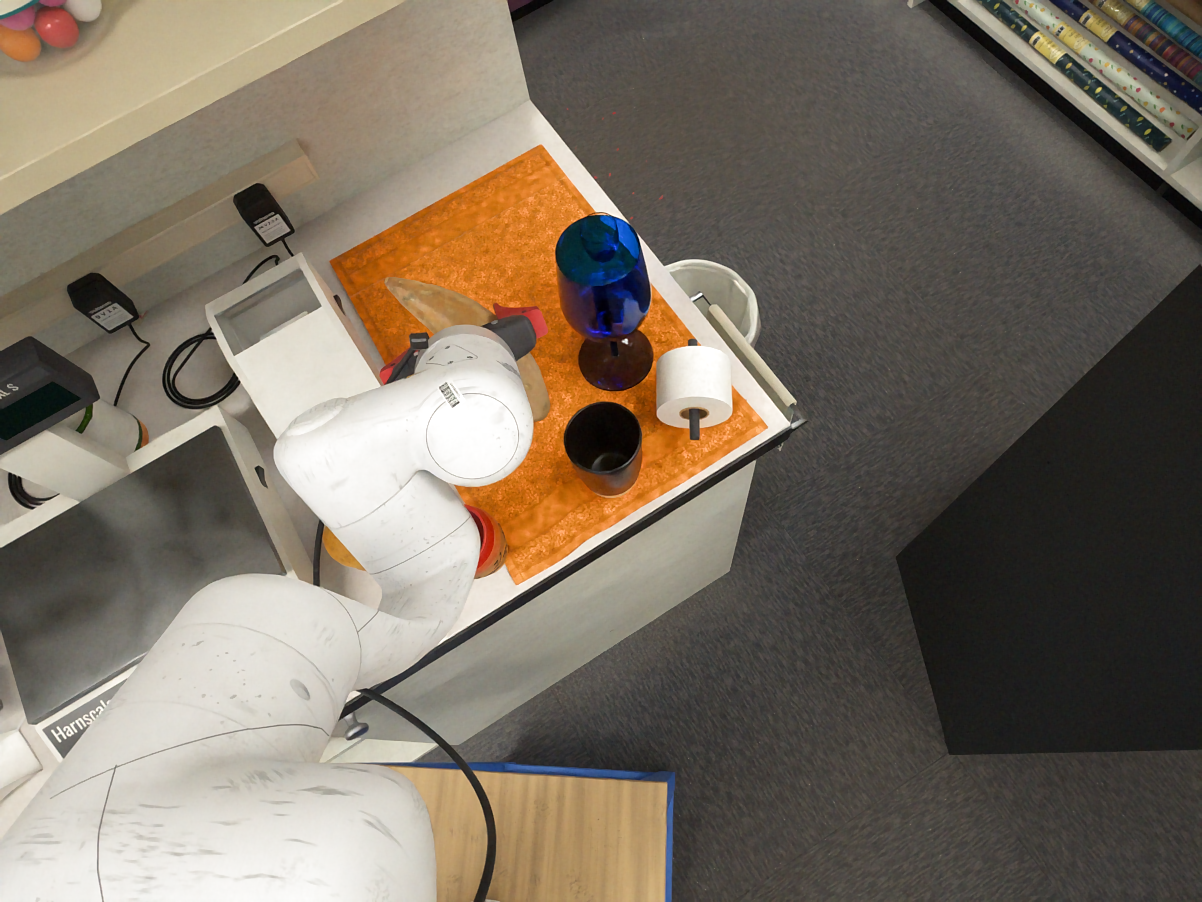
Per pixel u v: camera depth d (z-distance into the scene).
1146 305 1.770
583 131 2.128
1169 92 1.839
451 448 0.448
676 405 0.793
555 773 1.424
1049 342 1.763
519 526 0.828
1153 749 0.840
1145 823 1.413
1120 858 1.398
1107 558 0.871
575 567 0.825
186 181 0.876
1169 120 1.786
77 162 0.502
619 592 1.177
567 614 1.111
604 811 0.785
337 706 0.338
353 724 0.914
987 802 1.452
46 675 0.735
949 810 1.454
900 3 2.169
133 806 0.243
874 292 1.856
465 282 0.946
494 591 0.810
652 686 1.590
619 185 2.050
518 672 1.253
